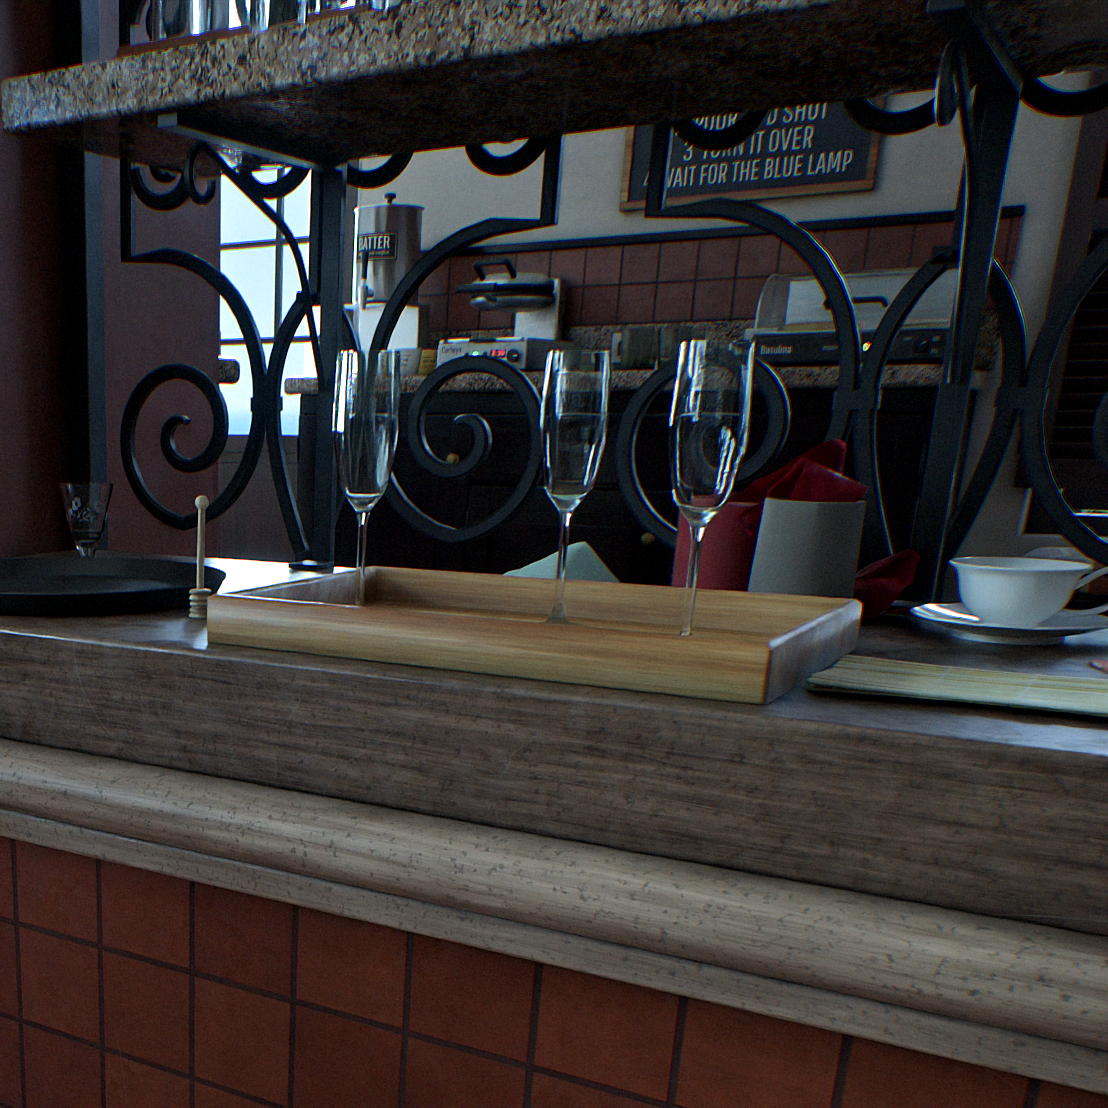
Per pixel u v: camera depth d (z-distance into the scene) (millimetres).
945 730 805
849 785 826
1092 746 766
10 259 1765
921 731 802
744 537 1275
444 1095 1081
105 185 1882
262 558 4915
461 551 3730
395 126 1366
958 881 804
